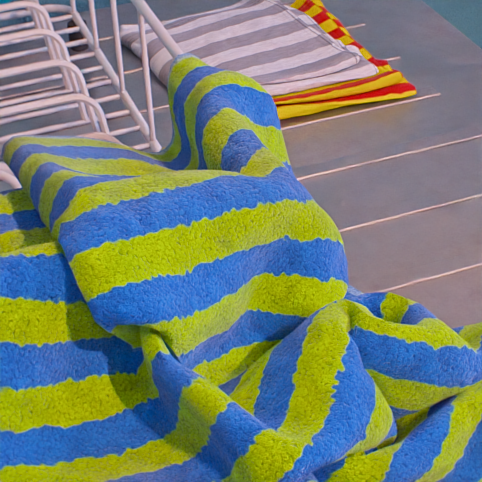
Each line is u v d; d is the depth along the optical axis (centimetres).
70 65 69.6
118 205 48.9
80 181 50.7
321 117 80.5
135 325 49.1
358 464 49.3
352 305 50.8
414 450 49.7
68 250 47.6
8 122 77.3
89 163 56.4
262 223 51.0
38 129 75.9
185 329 48.7
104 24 94.1
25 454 48.1
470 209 71.3
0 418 47.7
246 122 58.2
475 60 87.1
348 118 80.7
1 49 91.1
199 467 47.8
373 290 65.0
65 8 90.8
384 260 67.4
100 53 84.1
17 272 47.6
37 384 48.3
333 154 76.9
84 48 90.2
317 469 50.1
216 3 96.6
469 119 80.1
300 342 49.0
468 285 65.3
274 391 48.3
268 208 51.0
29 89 85.2
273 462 45.2
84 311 49.2
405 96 82.1
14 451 47.9
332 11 94.7
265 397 48.4
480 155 76.3
